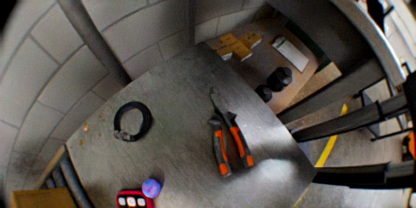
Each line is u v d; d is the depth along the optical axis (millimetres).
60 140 438
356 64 159
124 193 197
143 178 231
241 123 291
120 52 454
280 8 243
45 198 86
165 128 267
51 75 233
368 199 866
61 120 389
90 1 188
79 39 257
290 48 850
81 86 399
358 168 325
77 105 440
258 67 743
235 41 745
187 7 424
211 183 247
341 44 180
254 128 291
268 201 247
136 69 612
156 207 217
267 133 292
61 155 204
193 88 300
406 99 110
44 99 245
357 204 837
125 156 237
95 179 208
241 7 708
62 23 159
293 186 262
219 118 266
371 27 73
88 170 210
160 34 537
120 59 483
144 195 204
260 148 280
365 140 1123
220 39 734
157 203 220
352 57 173
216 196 240
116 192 210
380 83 1923
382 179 184
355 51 159
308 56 871
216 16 667
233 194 245
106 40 357
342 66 208
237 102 304
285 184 262
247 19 875
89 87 443
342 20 144
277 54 807
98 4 219
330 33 187
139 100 276
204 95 299
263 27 885
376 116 260
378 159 1093
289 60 805
